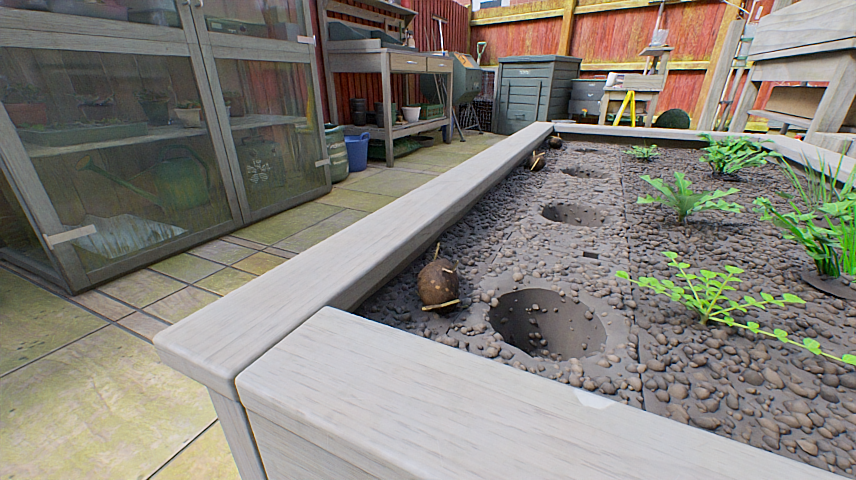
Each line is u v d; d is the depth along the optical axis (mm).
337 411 155
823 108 917
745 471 132
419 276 310
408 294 325
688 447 140
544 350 362
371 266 276
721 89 1781
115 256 1245
